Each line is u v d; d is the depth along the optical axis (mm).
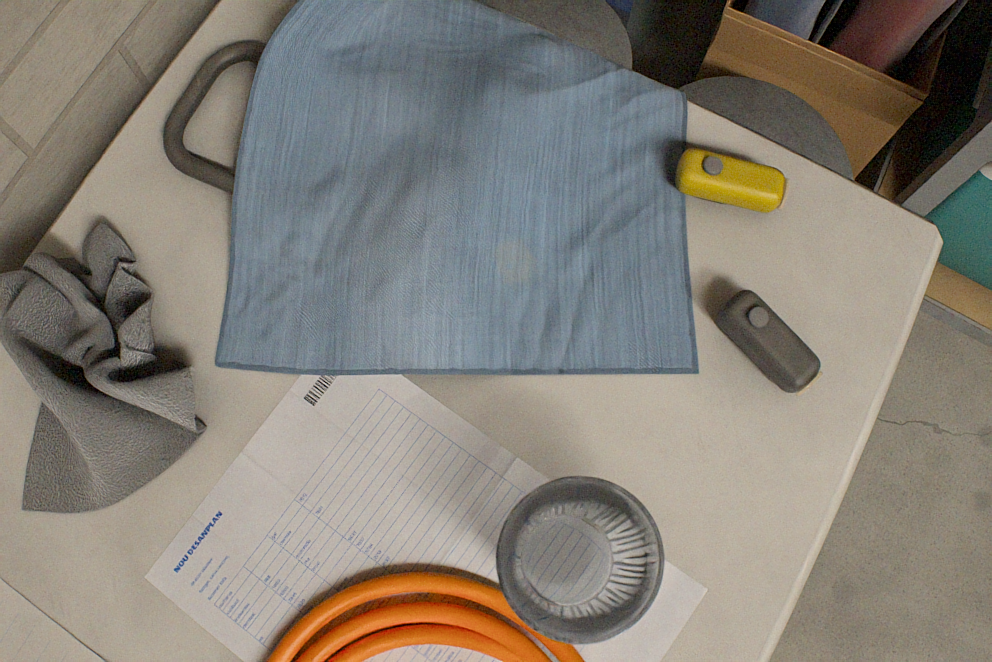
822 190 587
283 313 564
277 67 579
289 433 543
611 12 1099
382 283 535
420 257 537
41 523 528
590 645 501
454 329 539
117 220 591
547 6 1073
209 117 614
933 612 1185
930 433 1266
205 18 654
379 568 517
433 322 534
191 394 518
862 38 1109
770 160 595
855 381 545
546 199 577
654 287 566
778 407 542
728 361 552
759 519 521
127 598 513
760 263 571
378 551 520
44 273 532
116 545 523
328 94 596
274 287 569
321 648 491
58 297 542
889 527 1225
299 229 567
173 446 539
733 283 568
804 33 1143
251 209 574
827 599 1197
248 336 562
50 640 505
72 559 521
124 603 512
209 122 613
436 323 535
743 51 1138
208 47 633
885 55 1098
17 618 509
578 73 604
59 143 619
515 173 564
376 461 537
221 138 608
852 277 567
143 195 596
